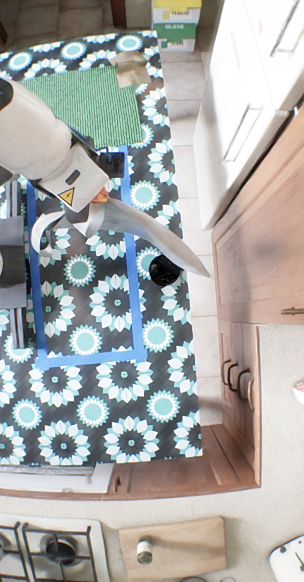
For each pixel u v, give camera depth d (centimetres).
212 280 181.1
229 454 126.5
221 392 166.7
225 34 88.0
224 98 103.0
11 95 28.2
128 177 106.7
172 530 87.3
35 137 32.8
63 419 103.3
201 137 152.6
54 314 104.8
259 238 96.8
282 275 81.5
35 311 104.8
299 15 44.5
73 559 85.8
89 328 104.6
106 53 109.1
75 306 104.9
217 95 111.6
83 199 41.0
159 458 102.7
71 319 104.7
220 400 178.3
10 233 101.2
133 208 63.8
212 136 129.0
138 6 169.1
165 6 146.6
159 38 173.8
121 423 103.3
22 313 101.5
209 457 126.1
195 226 182.4
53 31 189.1
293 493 89.9
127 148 107.1
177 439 103.0
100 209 63.3
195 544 87.1
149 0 164.4
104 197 58.1
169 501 89.9
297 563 77.4
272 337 92.0
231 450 130.4
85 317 104.7
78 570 88.0
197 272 80.9
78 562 87.9
